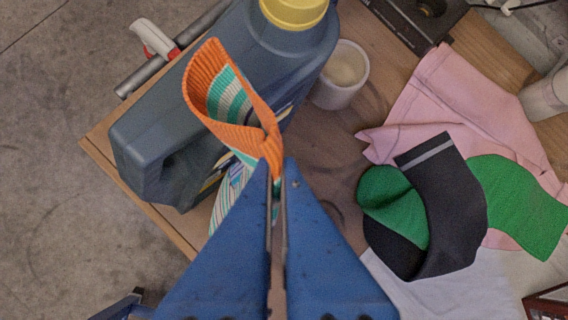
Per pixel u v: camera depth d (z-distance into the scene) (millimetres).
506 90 616
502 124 584
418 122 587
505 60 624
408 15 565
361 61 523
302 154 562
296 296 123
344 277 128
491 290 560
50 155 1388
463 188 555
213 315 117
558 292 540
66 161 1391
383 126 562
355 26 604
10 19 1449
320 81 498
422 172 556
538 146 576
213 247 138
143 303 1344
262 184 166
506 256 570
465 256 549
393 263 546
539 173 592
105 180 1395
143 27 641
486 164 570
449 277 556
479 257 566
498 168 571
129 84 649
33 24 1456
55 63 1442
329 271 130
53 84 1429
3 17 1447
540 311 530
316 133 569
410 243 553
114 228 1373
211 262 132
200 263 132
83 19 1480
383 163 568
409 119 585
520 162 578
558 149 610
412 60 605
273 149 168
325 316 116
